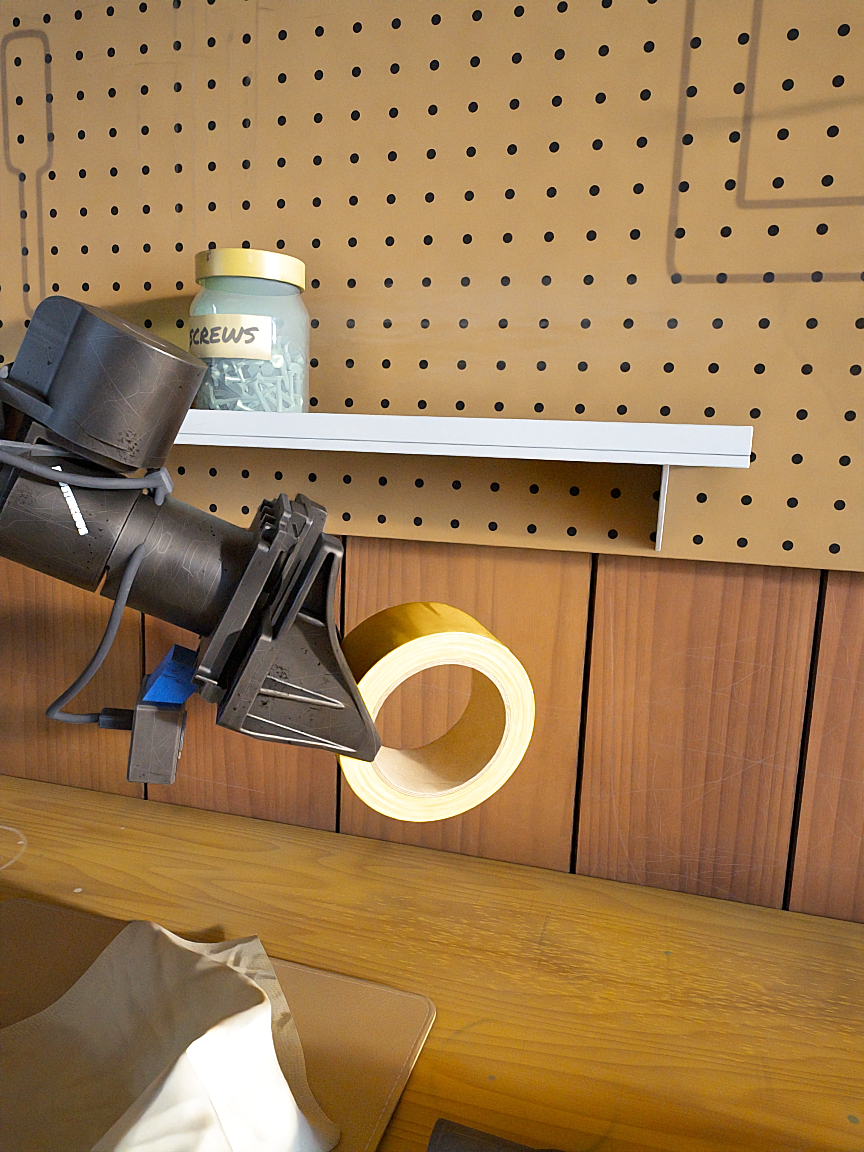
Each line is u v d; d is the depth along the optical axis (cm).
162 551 36.7
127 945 41.9
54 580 65.3
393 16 49.5
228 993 36.4
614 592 53.5
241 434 45.8
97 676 65.5
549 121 48.0
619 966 46.6
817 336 45.8
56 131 56.7
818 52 43.9
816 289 45.5
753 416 47.3
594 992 44.3
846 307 45.2
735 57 45.0
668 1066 39.2
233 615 37.2
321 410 54.4
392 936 48.6
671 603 52.6
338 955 46.6
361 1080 37.1
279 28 51.5
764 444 47.4
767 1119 36.3
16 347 60.0
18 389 34.7
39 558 36.0
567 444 41.1
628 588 53.2
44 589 65.7
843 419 46.1
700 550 49.2
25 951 45.4
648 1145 34.6
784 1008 43.6
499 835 58.2
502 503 52.0
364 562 58.0
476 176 49.5
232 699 36.7
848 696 50.6
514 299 50.0
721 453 39.2
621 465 49.7
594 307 48.8
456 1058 39.1
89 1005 40.1
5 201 58.5
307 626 38.4
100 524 35.8
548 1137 34.8
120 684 65.0
